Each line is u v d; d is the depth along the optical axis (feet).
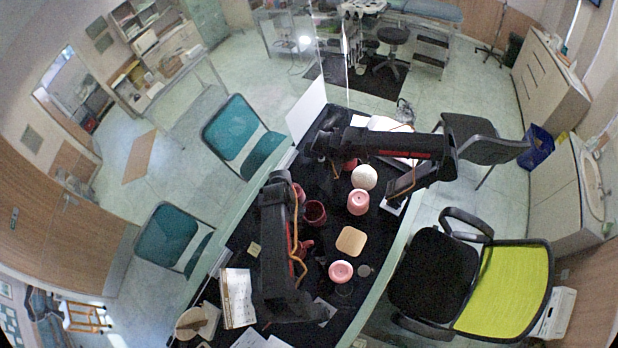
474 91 6.352
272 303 1.058
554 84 2.894
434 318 2.302
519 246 1.715
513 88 6.136
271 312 0.953
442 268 2.724
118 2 5.341
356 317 1.896
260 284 2.129
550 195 2.762
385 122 3.119
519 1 4.226
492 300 1.667
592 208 1.143
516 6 4.590
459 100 6.228
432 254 2.889
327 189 2.755
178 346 1.761
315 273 2.242
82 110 9.424
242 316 1.835
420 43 8.472
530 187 3.998
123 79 7.901
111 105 12.864
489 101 5.985
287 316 0.997
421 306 2.474
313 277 2.219
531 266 1.326
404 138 1.424
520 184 4.186
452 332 1.708
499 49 7.298
